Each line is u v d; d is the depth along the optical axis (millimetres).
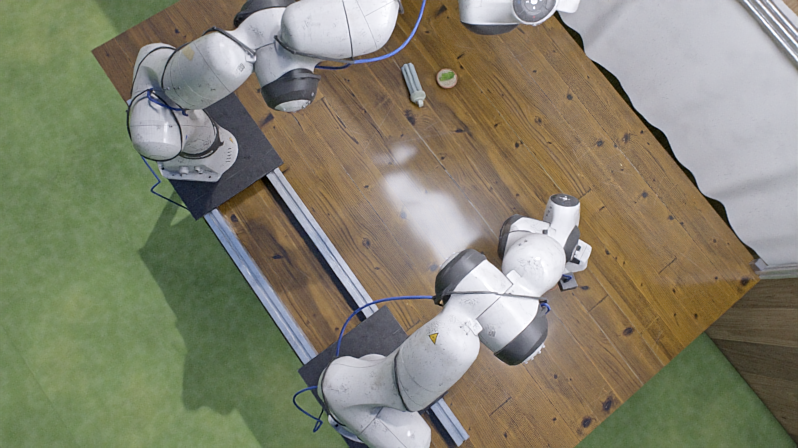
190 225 2155
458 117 1439
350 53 790
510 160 1425
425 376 743
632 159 1457
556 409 1296
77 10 2313
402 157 1401
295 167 1370
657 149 1470
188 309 2084
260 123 1387
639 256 1399
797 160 1126
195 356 2049
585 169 1438
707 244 1423
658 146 1472
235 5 1453
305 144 1385
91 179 2160
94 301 2060
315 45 759
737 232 1430
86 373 2002
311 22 741
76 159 2172
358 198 1366
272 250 1319
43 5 2304
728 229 1437
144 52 954
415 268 1340
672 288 1388
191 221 2159
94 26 2303
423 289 1331
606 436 2118
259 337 2085
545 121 1459
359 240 1343
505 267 814
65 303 2049
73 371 1999
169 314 2074
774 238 1326
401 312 1314
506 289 767
